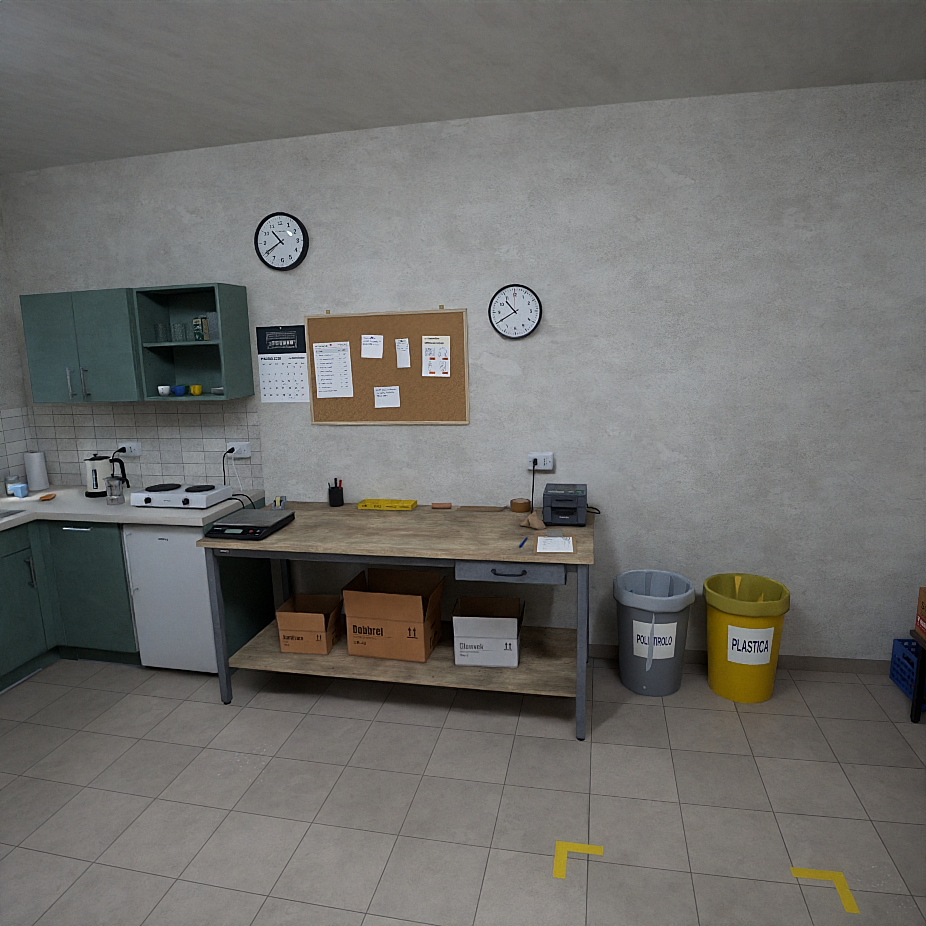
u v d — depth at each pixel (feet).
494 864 6.855
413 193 10.609
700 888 6.435
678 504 10.605
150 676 11.087
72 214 11.995
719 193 9.654
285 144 10.908
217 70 8.096
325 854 7.051
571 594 11.262
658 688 9.995
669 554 10.781
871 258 9.375
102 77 8.116
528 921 6.137
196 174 11.337
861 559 10.150
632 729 9.210
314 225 11.054
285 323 11.481
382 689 10.515
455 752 8.819
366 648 10.229
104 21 6.715
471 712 9.781
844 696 9.811
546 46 7.744
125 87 8.471
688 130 9.588
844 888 6.330
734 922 6.022
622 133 9.787
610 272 10.187
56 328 11.247
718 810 7.528
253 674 11.097
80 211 11.948
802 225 9.493
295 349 11.517
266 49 7.577
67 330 11.206
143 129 10.137
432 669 9.820
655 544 10.800
